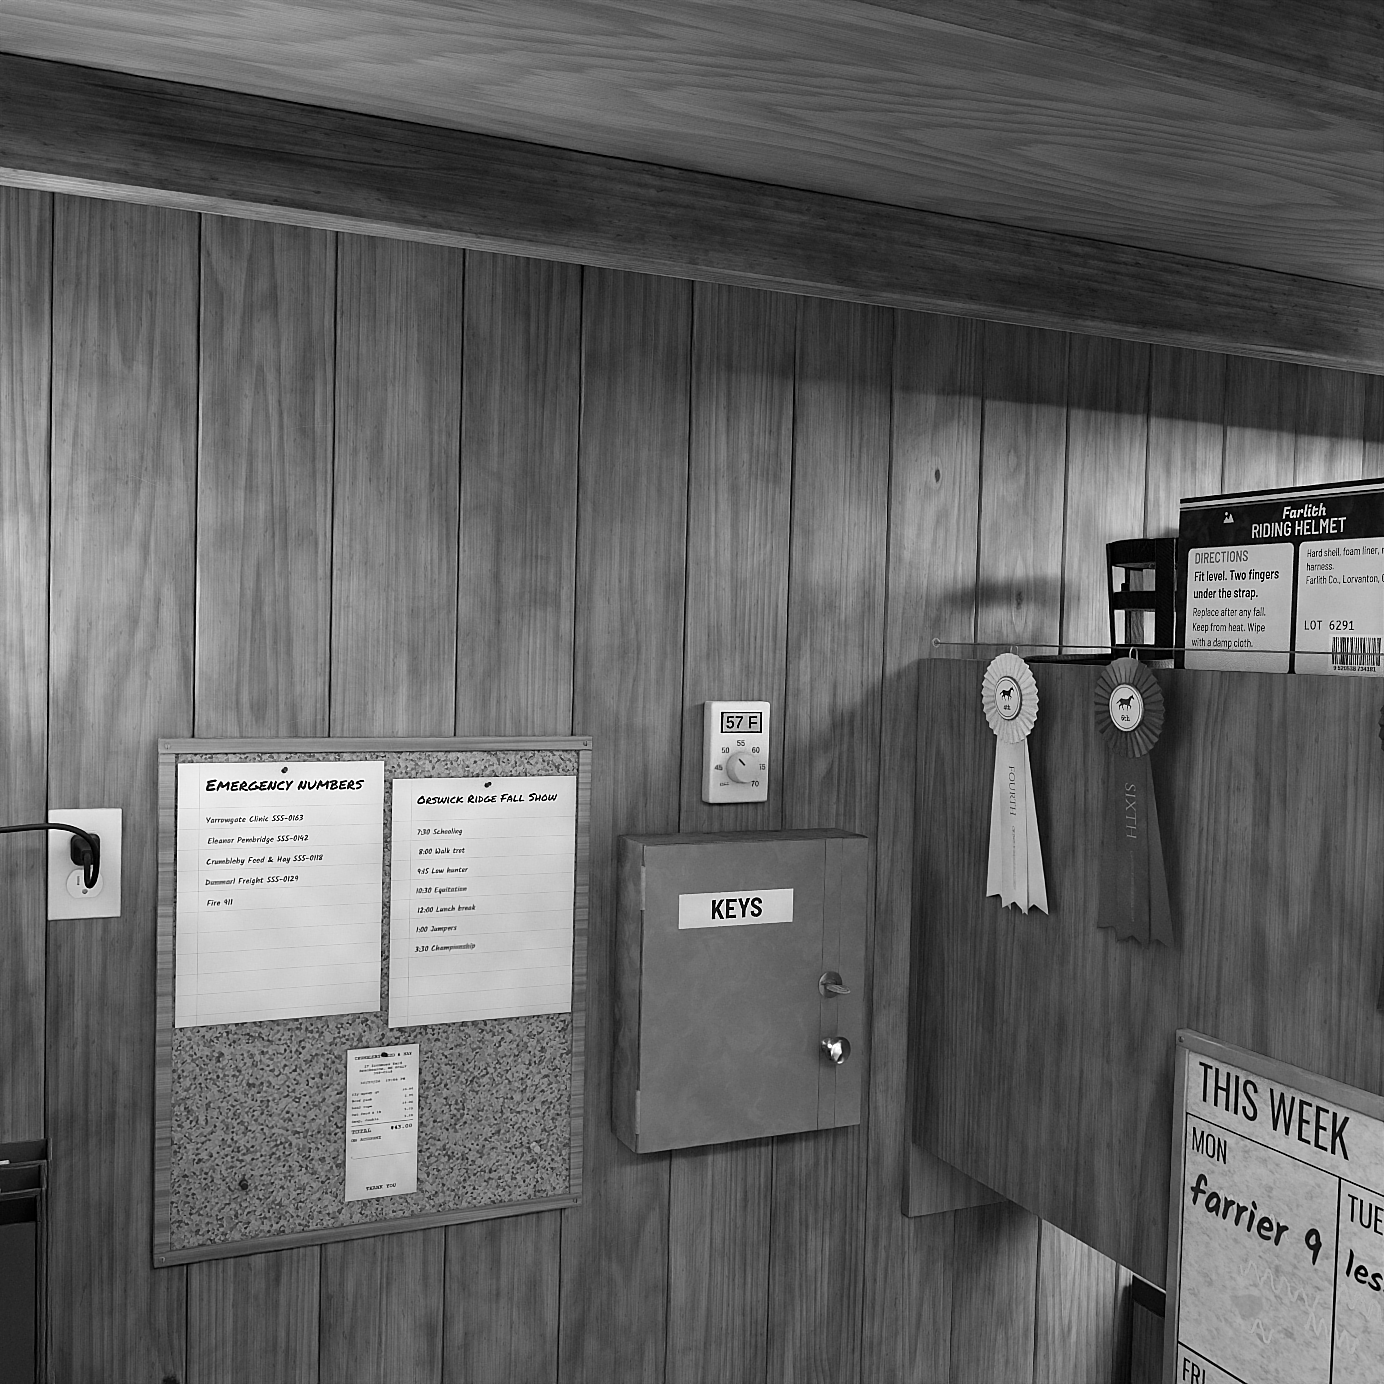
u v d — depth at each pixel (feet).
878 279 4.678
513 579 5.513
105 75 3.708
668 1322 5.931
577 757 5.602
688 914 5.557
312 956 5.207
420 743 5.335
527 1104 5.580
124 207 4.890
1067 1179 5.351
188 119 3.795
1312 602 4.534
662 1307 5.910
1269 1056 4.487
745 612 5.925
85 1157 4.972
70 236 4.826
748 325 5.873
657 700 5.781
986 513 6.392
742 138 4.111
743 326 5.864
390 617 5.325
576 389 5.583
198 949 5.043
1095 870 5.225
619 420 5.662
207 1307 5.161
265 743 5.105
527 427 5.509
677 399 5.760
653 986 5.511
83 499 4.878
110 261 4.880
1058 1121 5.400
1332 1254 4.207
